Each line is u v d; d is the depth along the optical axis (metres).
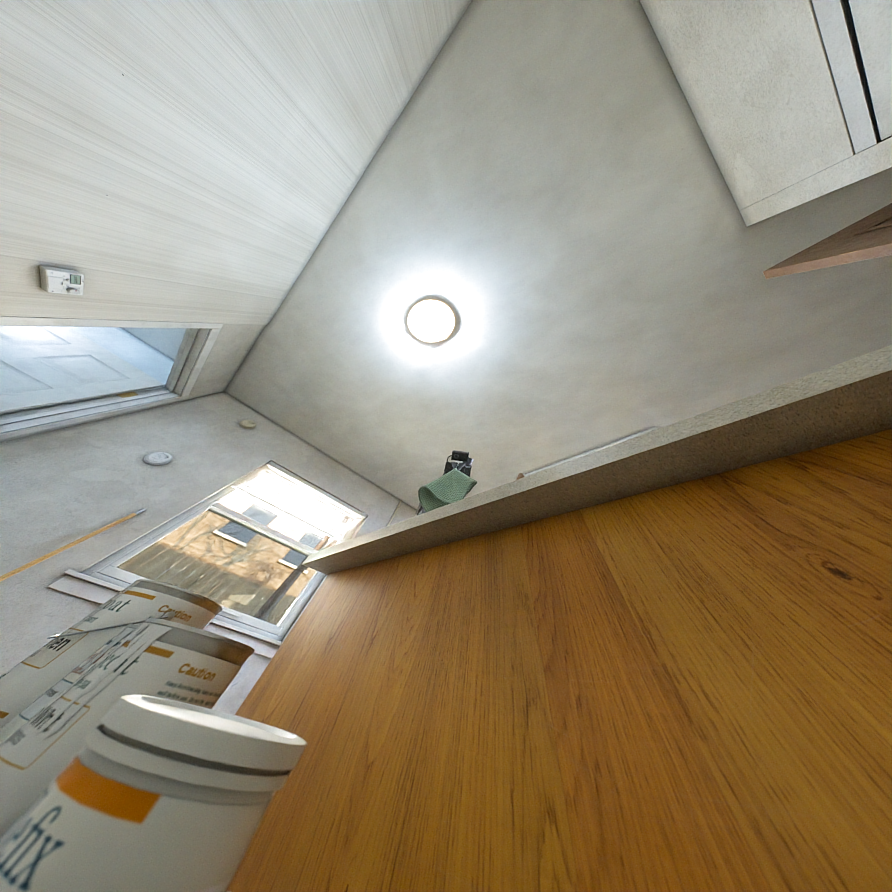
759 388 1.522
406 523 0.523
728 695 0.169
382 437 2.320
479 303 1.491
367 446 2.431
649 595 0.239
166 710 0.105
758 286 1.236
